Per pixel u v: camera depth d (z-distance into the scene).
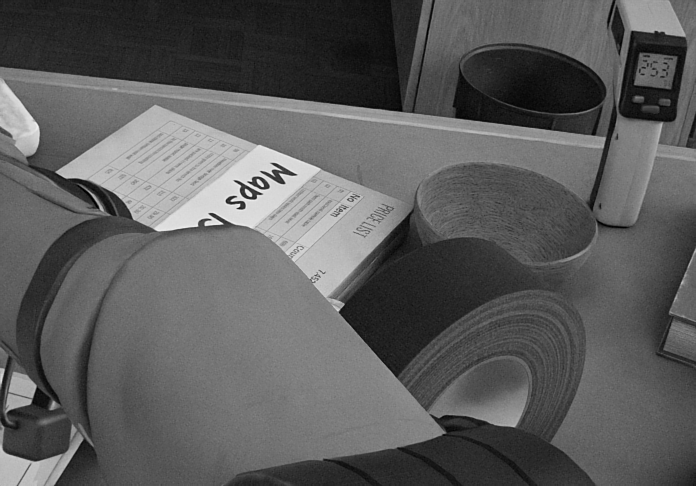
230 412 0.338
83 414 0.387
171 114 1.072
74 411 0.389
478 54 2.469
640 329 0.983
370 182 1.088
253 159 1.035
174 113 1.073
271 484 0.307
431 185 1.003
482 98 2.337
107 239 0.407
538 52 2.503
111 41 2.893
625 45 1.027
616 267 1.042
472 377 0.804
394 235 1.002
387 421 0.336
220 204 0.982
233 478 0.321
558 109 2.527
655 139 1.046
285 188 1.010
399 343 0.701
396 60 2.998
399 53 2.765
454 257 0.734
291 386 0.340
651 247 1.070
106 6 3.019
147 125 1.054
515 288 0.721
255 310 0.361
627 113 1.030
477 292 0.713
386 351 0.702
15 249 0.434
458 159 1.134
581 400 0.911
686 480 0.862
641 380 0.937
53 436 0.582
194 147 1.039
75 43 2.866
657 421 0.904
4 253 0.438
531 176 1.025
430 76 2.590
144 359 0.360
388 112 1.179
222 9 3.080
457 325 0.701
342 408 0.336
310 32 3.048
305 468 0.311
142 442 0.361
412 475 0.311
